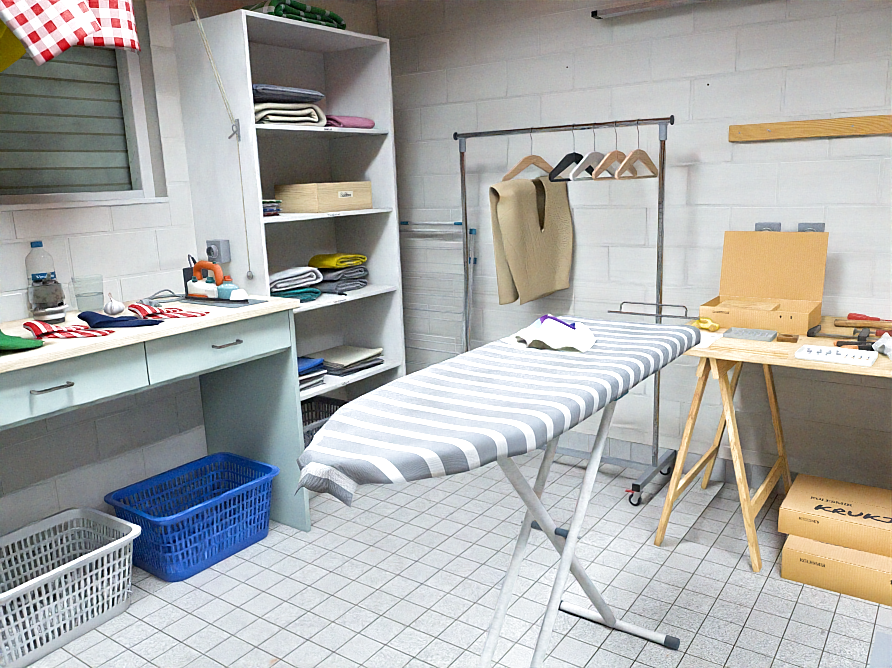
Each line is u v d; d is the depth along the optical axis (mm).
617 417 3314
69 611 2269
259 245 2697
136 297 2726
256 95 2680
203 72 2692
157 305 2464
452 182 3585
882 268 2601
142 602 2348
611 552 2549
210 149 2753
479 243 3563
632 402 3257
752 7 2680
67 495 2579
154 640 2149
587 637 2089
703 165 2888
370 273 3452
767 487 2580
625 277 3163
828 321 2633
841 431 2782
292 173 3276
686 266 3004
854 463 2778
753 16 2684
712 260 2937
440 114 3549
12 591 1956
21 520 2457
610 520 2783
